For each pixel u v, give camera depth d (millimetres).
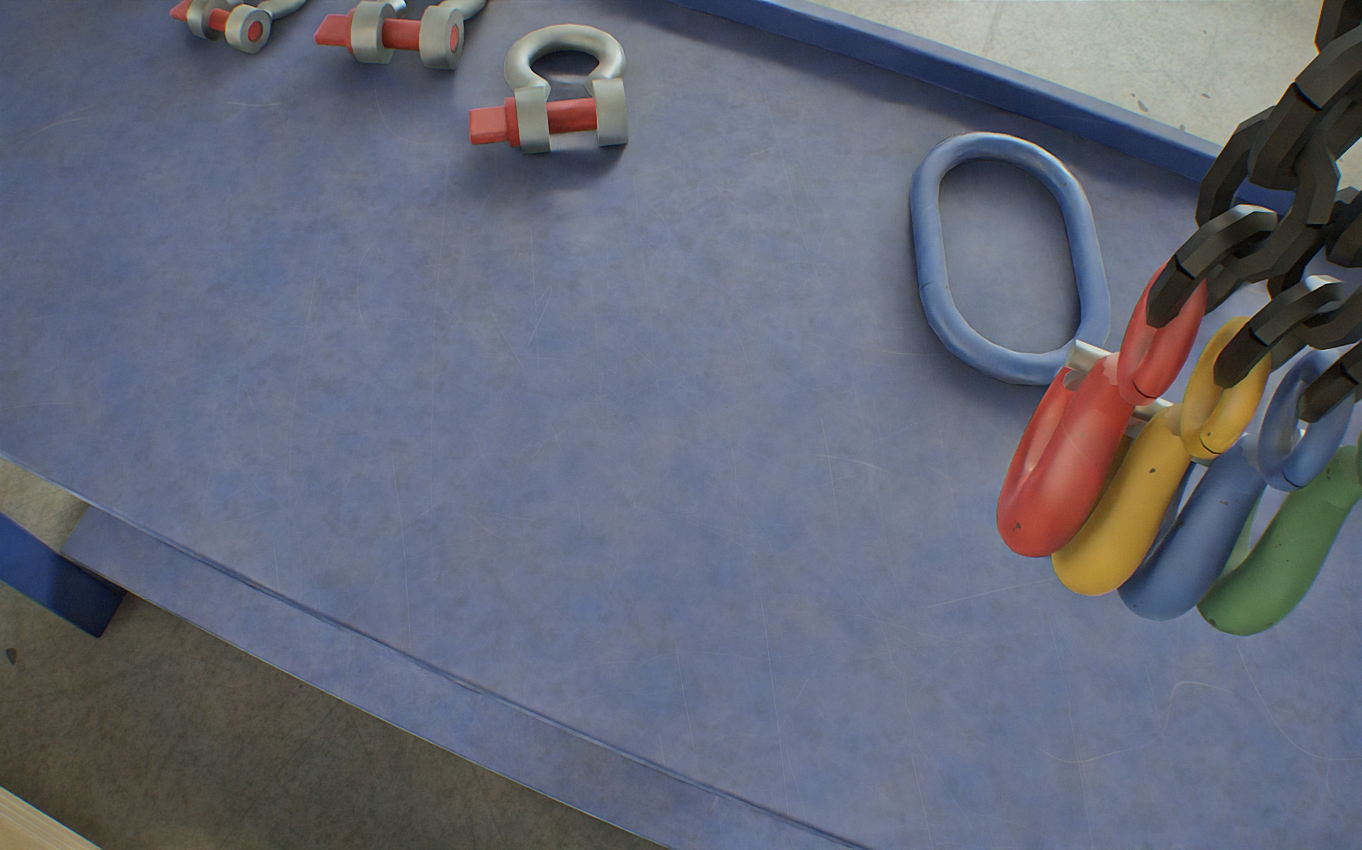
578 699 337
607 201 433
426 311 404
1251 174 125
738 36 484
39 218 423
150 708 744
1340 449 177
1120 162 457
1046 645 350
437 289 409
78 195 429
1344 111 120
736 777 327
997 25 1130
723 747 331
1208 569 196
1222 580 204
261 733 741
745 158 447
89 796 710
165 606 669
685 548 363
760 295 413
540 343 399
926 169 432
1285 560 186
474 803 726
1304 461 161
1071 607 357
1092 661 348
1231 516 191
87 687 748
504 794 730
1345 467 175
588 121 433
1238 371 155
